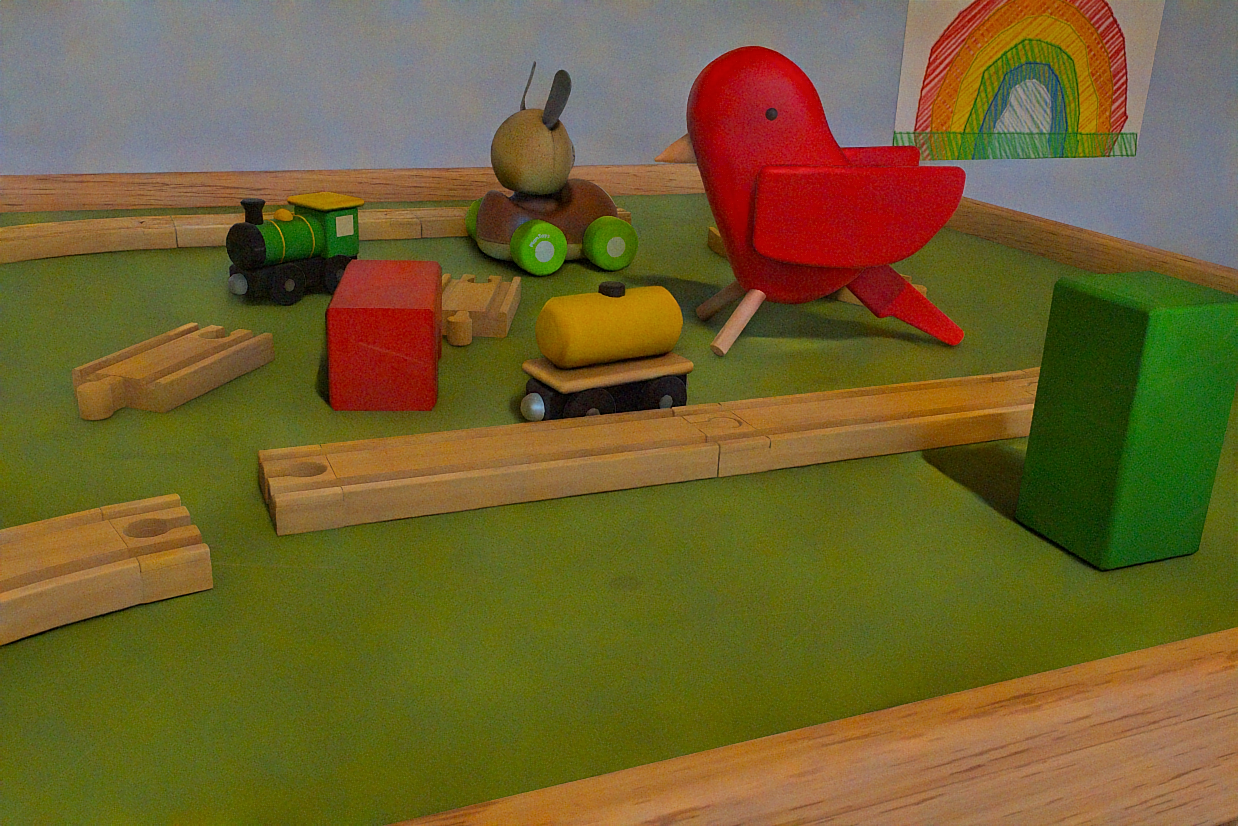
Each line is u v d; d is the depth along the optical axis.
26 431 0.414
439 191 0.881
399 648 0.291
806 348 0.554
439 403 0.460
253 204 0.565
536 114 0.669
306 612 0.305
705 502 0.382
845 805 0.224
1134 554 0.348
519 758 0.252
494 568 0.333
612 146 0.967
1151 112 1.183
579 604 0.316
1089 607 0.327
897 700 0.279
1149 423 0.332
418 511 0.361
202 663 0.281
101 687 0.270
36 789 0.236
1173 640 0.312
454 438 0.398
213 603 0.308
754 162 0.517
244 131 0.851
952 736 0.231
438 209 0.784
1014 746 0.239
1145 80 1.165
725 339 0.531
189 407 0.444
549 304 0.420
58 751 0.247
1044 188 1.161
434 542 0.347
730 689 0.280
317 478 0.357
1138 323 0.324
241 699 0.268
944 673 0.291
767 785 0.215
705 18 0.962
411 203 0.863
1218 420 0.343
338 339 0.438
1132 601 0.331
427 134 0.904
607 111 0.955
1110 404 0.336
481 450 0.384
